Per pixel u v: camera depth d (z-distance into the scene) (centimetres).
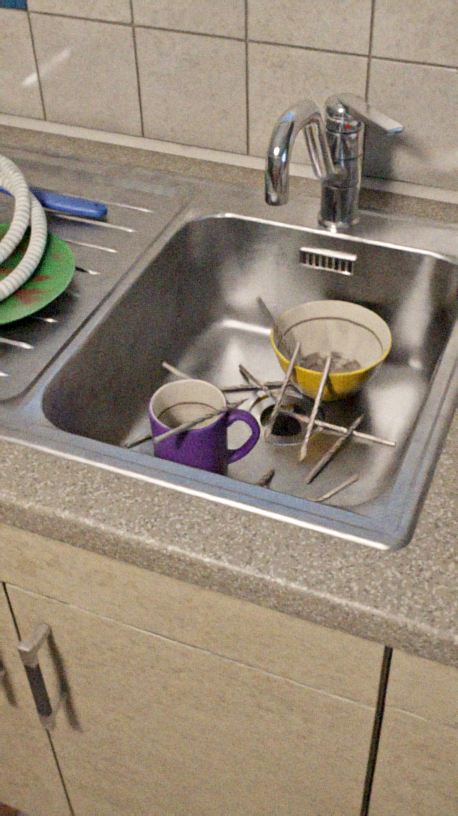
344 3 104.9
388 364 116.0
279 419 111.9
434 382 89.6
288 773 100.4
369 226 110.6
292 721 93.2
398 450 105.2
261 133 119.2
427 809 94.0
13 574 95.9
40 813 137.6
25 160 124.7
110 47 119.6
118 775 118.0
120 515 78.2
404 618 70.2
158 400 99.9
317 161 97.0
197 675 94.6
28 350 95.7
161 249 108.2
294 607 73.9
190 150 124.8
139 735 108.4
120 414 106.4
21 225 106.4
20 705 115.9
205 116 120.7
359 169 106.3
